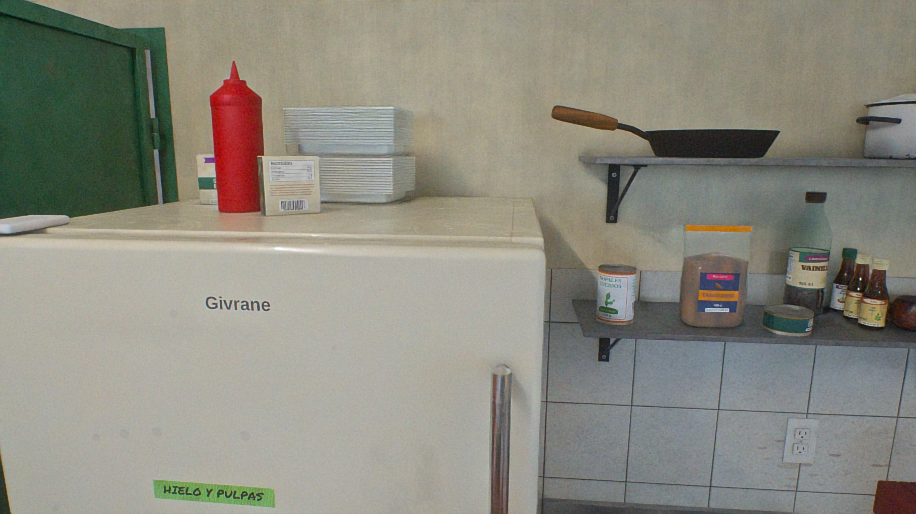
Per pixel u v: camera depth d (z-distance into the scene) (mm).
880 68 1194
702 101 1244
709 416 1373
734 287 1108
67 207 1091
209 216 878
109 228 742
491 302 632
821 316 1214
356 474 690
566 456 1431
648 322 1168
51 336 698
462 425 663
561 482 1445
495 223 809
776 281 1297
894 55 1186
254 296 660
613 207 1298
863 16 1179
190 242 664
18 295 693
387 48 1292
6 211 955
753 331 1111
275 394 681
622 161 993
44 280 685
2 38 942
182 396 695
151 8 1330
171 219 839
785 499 1393
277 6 1300
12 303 696
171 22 1332
